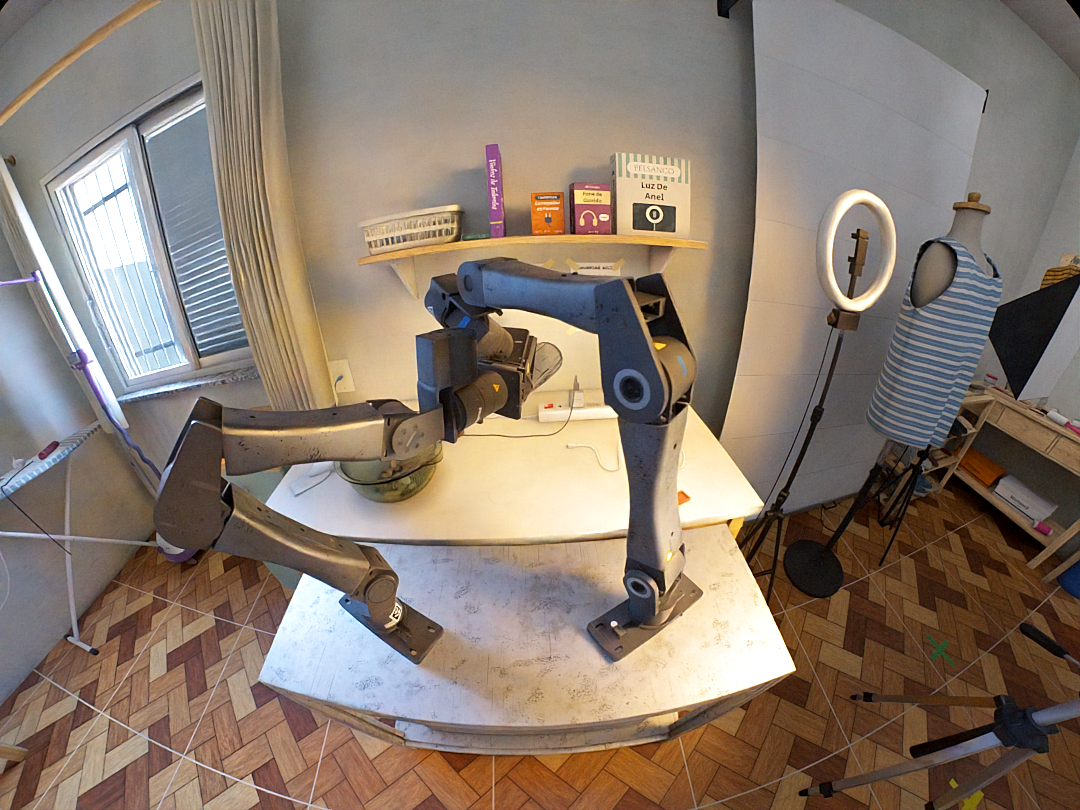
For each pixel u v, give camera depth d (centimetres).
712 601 45.8
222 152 50.3
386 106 64.2
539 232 77.2
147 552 118.2
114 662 63.4
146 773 39.0
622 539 59.5
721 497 65.9
